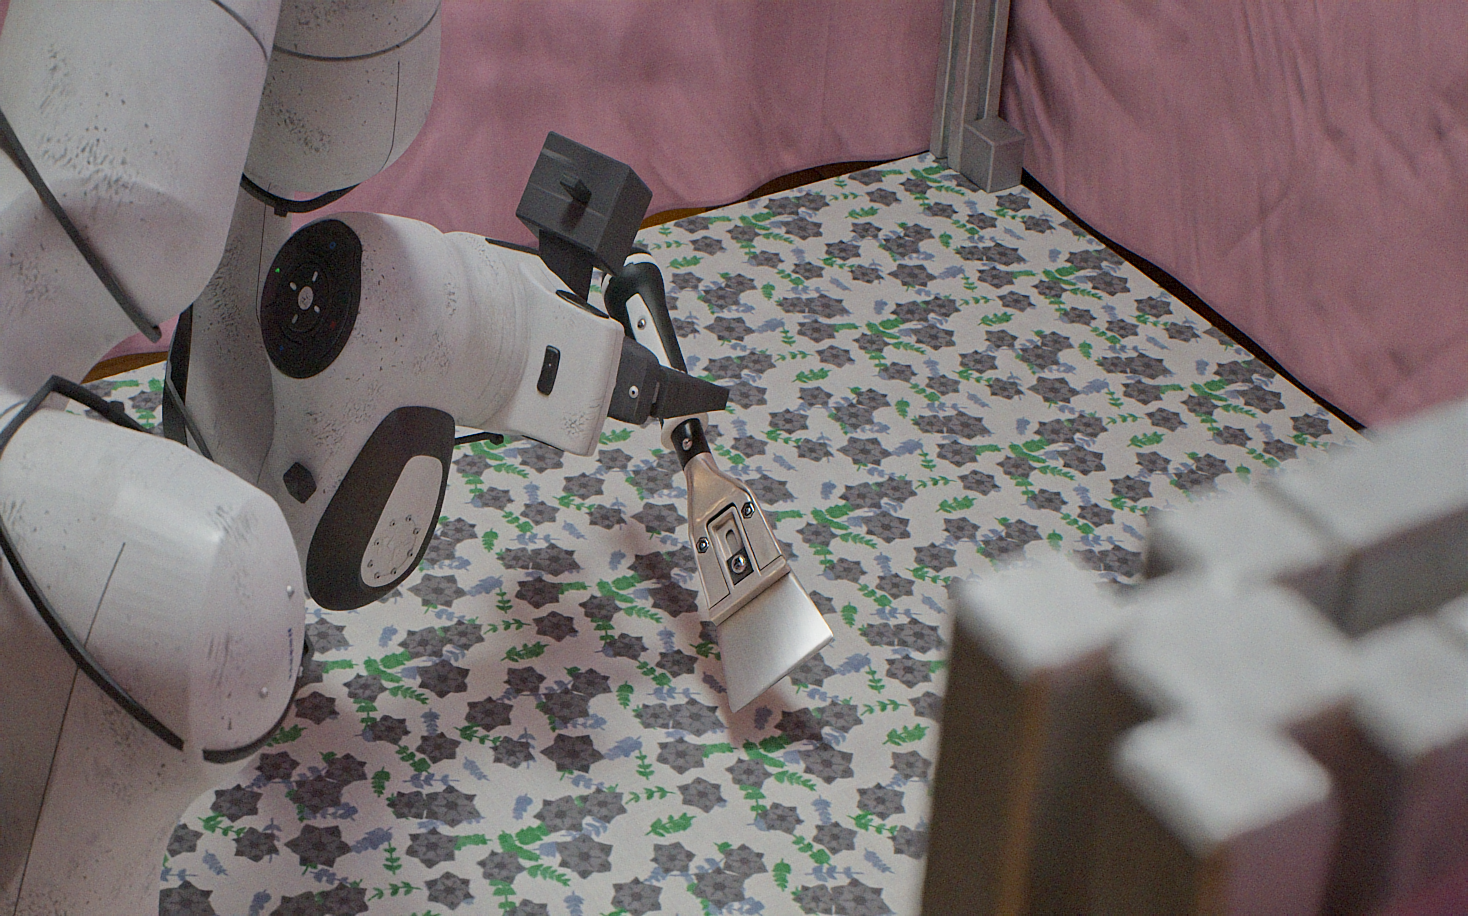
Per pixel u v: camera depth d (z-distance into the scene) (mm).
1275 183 1982
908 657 1724
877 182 2226
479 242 1519
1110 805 238
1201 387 1984
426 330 1458
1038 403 1963
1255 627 250
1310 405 1968
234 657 1028
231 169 1096
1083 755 251
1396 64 1846
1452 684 243
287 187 1388
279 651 1046
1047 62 2191
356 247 1436
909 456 1906
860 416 1946
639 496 1862
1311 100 1928
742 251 2132
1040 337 2036
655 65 2115
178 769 1049
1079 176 2175
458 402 1512
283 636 1046
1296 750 241
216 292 1513
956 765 258
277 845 1578
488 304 1500
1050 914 259
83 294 1084
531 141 2088
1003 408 1957
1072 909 260
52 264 1069
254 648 1033
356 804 1607
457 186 2062
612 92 2093
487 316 1499
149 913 1149
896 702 1688
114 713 1035
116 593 1022
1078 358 2013
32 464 1046
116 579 1023
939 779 261
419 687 1694
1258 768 233
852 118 2238
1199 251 2077
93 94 1057
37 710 1047
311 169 1357
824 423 1938
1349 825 246
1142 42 2077
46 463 1046
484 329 1498
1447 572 268
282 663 1049
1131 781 235
